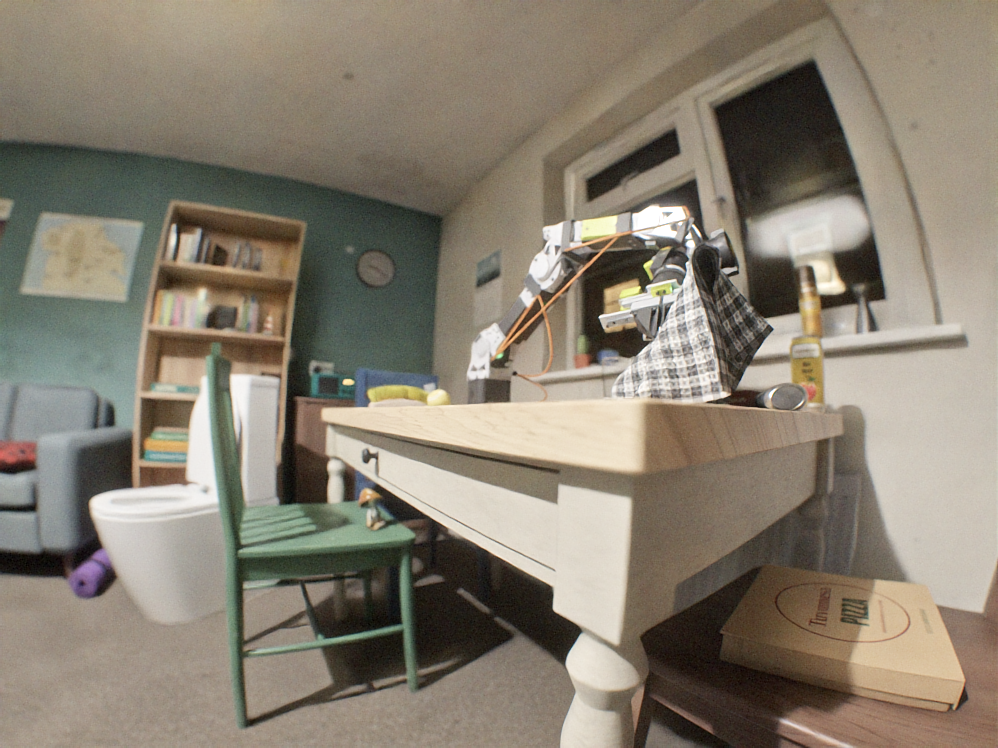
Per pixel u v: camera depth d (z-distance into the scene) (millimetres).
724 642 355
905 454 576
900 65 496
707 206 1172
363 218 2459
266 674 781
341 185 2320
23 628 555
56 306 1351
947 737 138
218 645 849
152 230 1677
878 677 221
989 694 151
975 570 410
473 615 1271
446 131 1846
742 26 856
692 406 216
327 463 1913
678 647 394
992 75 322
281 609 1145
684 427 209
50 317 1331
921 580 501
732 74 1032
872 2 498
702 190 1185
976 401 455
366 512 1044
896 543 564
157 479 1654
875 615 309
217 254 1808
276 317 2100
